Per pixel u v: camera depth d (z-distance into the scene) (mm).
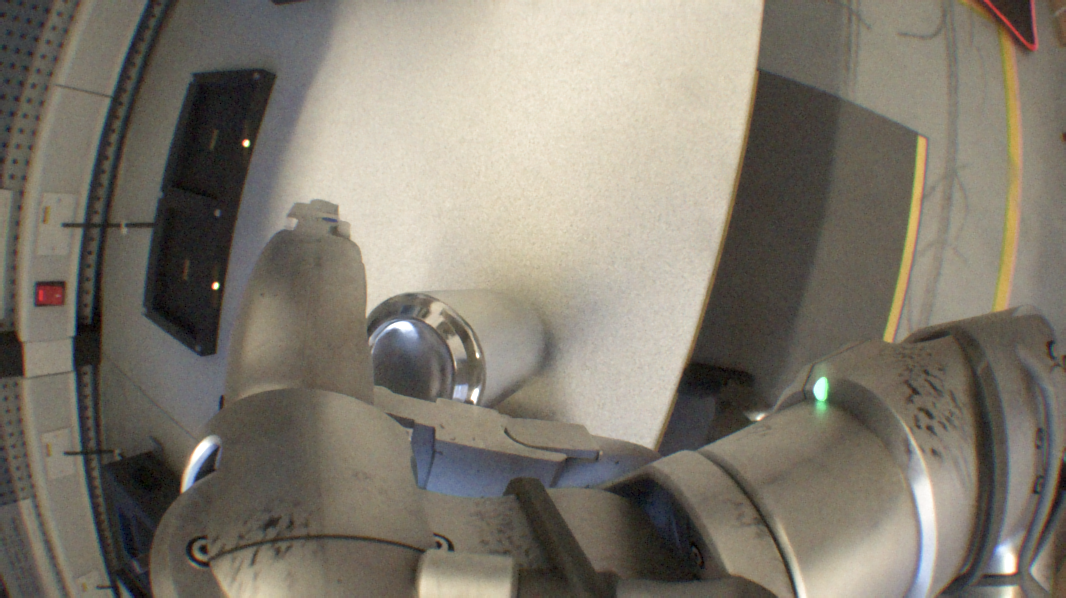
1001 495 50
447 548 72
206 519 58
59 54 324
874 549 58
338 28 350
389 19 335
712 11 263
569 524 79
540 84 302
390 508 70
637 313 292
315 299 117
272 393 86
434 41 324
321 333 111
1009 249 808
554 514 75
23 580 345
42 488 395
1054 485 50
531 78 304
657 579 70
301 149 364
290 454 71
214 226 375
